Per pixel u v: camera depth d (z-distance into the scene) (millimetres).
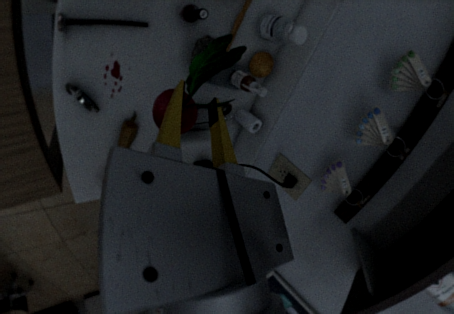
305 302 493
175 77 306
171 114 114
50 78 403
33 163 188
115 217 52
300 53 394
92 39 159
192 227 76
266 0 297
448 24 177
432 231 218
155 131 354
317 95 405
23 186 183
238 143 578
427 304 254
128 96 262
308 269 483
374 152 339
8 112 117
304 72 415
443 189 246
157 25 214
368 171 352
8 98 109
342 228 405
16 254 652
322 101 399
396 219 317
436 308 236
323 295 454
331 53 361
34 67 325
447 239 168
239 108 495
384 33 272
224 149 142
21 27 87
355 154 367
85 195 299
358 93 341
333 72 368
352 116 359
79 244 1224
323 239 442
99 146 272
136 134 323
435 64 221
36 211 740
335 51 353
